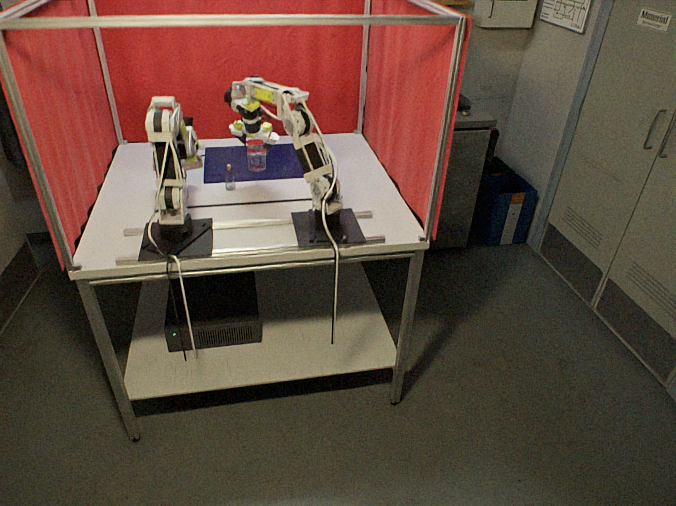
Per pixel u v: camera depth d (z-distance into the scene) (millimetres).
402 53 1858
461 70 1406
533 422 2186
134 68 2165
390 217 1851
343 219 1757
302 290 2531
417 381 2360
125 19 1161
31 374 2306
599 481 1958
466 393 2310
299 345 2212
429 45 1603
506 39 3141
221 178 2059
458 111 2867
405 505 1859
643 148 2350
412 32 1750
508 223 3267
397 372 2111
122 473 1921
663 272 2309
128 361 2097
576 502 1884
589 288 2821
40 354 2411
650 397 2318
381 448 2057
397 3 1864
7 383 2256
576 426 2174
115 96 2226
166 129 1423
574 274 2938
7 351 2418
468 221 3139
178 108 1509
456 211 3073
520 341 2605
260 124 1809
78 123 1751
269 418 2160
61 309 2684
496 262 3195
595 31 2564
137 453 1995
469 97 3314
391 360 2157
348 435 2103
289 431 2110
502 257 3244
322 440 2079
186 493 1866
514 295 2922
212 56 2213
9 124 2622
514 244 3378
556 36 2885
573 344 2599
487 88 3306
